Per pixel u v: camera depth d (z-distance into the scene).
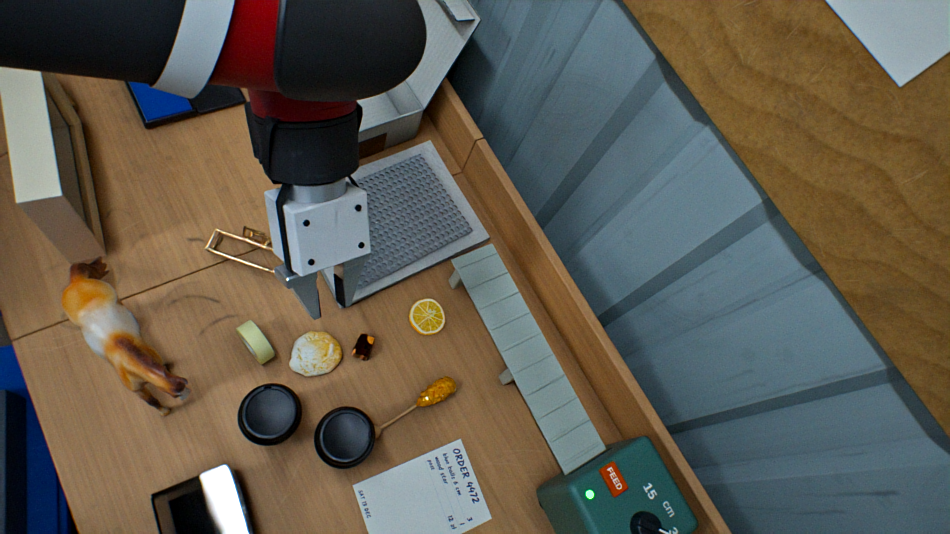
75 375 0.687
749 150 0.563
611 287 0.857
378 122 0.934
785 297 0.608
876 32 0.433
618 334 0.917
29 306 0.703
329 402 0.749
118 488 0.654
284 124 0.447
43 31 0.237
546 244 0.823
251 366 0.741
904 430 0.569
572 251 0.924
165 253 0.770
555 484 0.706
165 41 0.261
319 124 0.451
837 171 0.498
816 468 0.665
